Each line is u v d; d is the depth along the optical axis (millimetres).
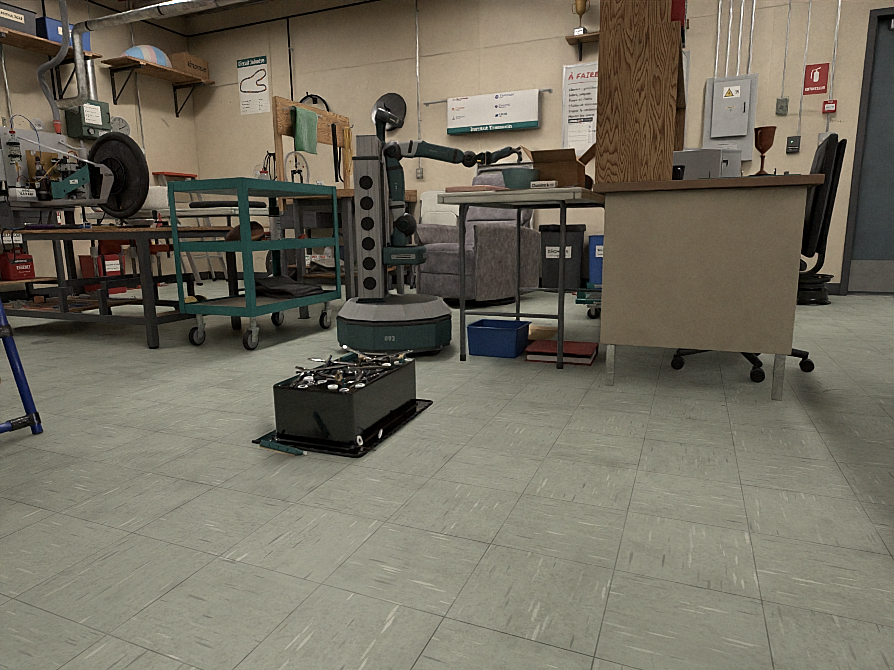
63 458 1566
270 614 917
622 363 2528
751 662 800
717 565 1028
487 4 5380
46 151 3628
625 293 2100
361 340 2641
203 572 1033
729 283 1960
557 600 940
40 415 1940
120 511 1264
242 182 2737
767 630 862
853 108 4440
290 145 6491
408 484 1373
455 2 5493
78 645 855
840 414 1816
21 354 2929
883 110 4443
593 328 3391
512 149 2677
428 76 5723
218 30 6532
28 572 1041
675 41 1883
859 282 4694
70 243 4056
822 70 4475
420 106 5810
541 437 1663
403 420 1817
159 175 6425
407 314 2610
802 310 3940
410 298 2842
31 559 1082
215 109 6812
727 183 1891
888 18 4336
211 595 967
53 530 1187
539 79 5314
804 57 4497
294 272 6620
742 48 4655
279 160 3743
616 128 1999
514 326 2849
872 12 4286
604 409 1905
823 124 4532
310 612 920
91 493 1353
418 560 1059
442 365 2547
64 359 2796
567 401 1998
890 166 4486
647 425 1747
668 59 1900
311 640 857
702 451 1541
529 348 2629
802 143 4608
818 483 1341
